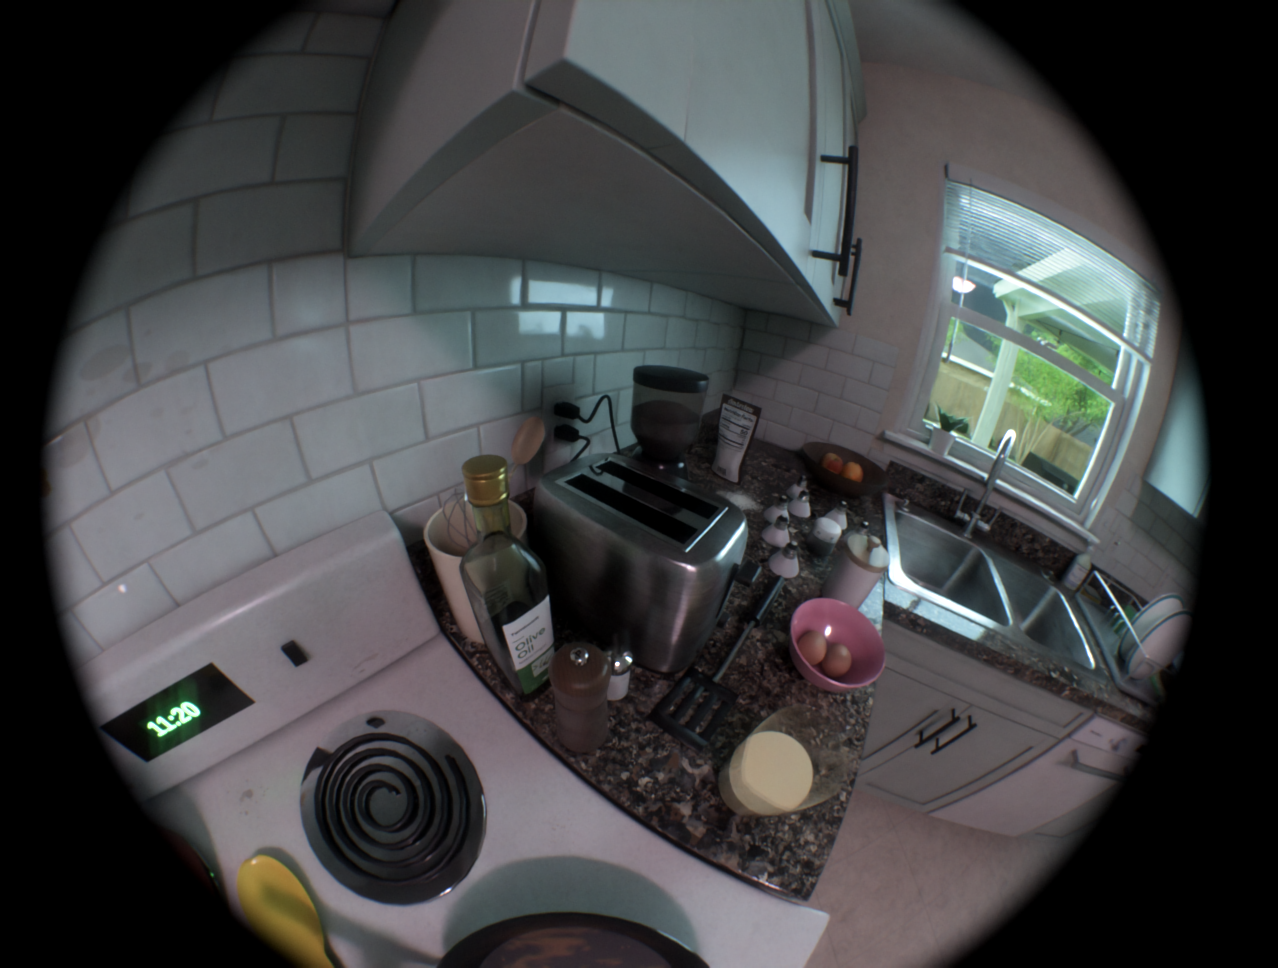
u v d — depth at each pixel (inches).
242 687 5.91
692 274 16.69
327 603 9.33
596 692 8.05
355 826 5.44
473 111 2.21
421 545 15.37
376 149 4.32
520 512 15.05
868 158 20.75
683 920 4.71
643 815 8.56
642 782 9.82
